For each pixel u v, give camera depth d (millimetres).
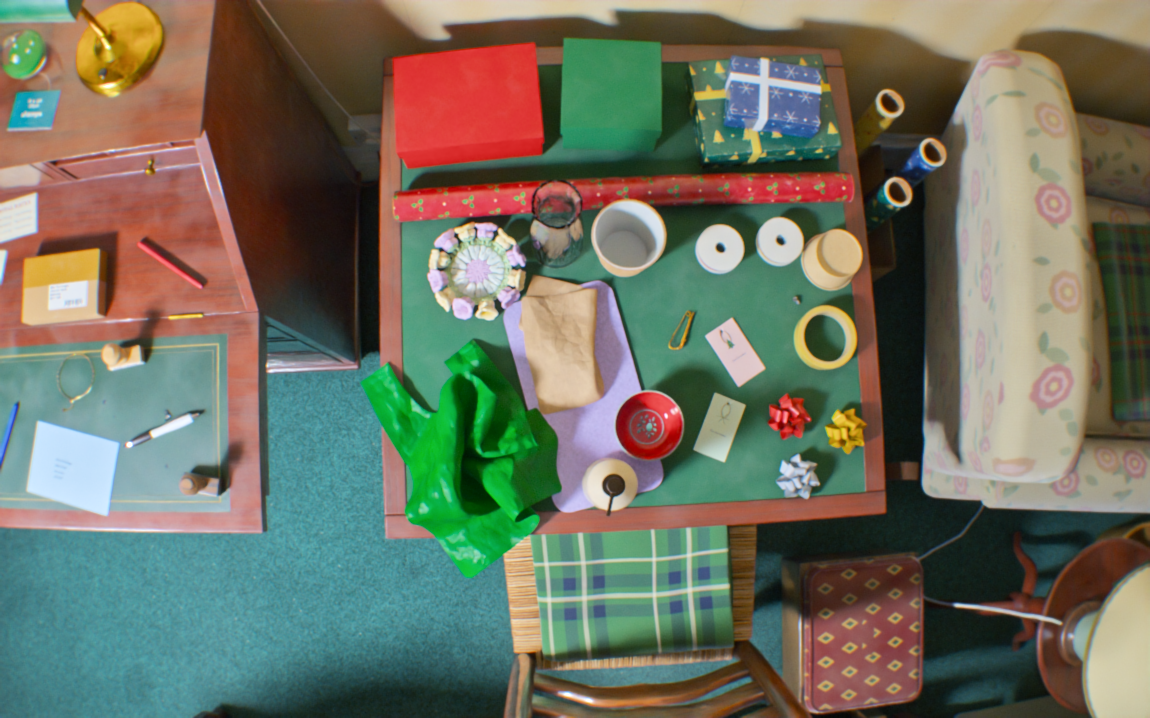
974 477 1473
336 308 1769
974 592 1978
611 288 1352
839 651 1679
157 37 1019
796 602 1809
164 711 1945
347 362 1910
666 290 1352
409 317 1348
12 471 1251
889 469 1895
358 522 1997
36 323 1266
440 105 1292
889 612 1685
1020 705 1733
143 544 1988
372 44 1424
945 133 1572
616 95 1278
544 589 1476
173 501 1248
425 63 1299
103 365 1269
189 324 1275
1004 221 1212
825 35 1431
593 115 1275
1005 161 1209
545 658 1485
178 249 1287
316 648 1966
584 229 1362
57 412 1261
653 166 1372
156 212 1294
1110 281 1592
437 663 1964
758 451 1327
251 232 1244
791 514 1317
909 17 1343
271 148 1336
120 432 1258
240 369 1268
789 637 1864
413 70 1298
